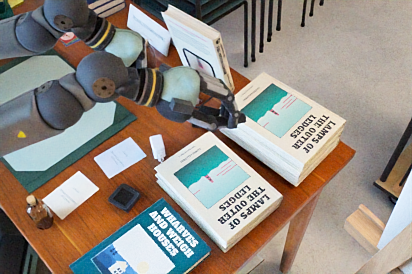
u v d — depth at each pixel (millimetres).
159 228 933
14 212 988
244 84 1234
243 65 2384
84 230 958
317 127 983
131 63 842
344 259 1691
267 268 1672
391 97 2223
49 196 1012
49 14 753
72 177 1044
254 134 997
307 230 1769
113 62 639
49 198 1009
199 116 734
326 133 972
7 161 1072
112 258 892
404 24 2591
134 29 1381
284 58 2415
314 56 2423
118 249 904
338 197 1863
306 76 2325
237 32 2561
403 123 2115
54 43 817
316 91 2255
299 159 928
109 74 631
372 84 2282
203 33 1015
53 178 1044
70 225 966
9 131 641
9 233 1516
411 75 2321
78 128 1135
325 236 1752
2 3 1343
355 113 2158
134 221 945
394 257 779
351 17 2638
